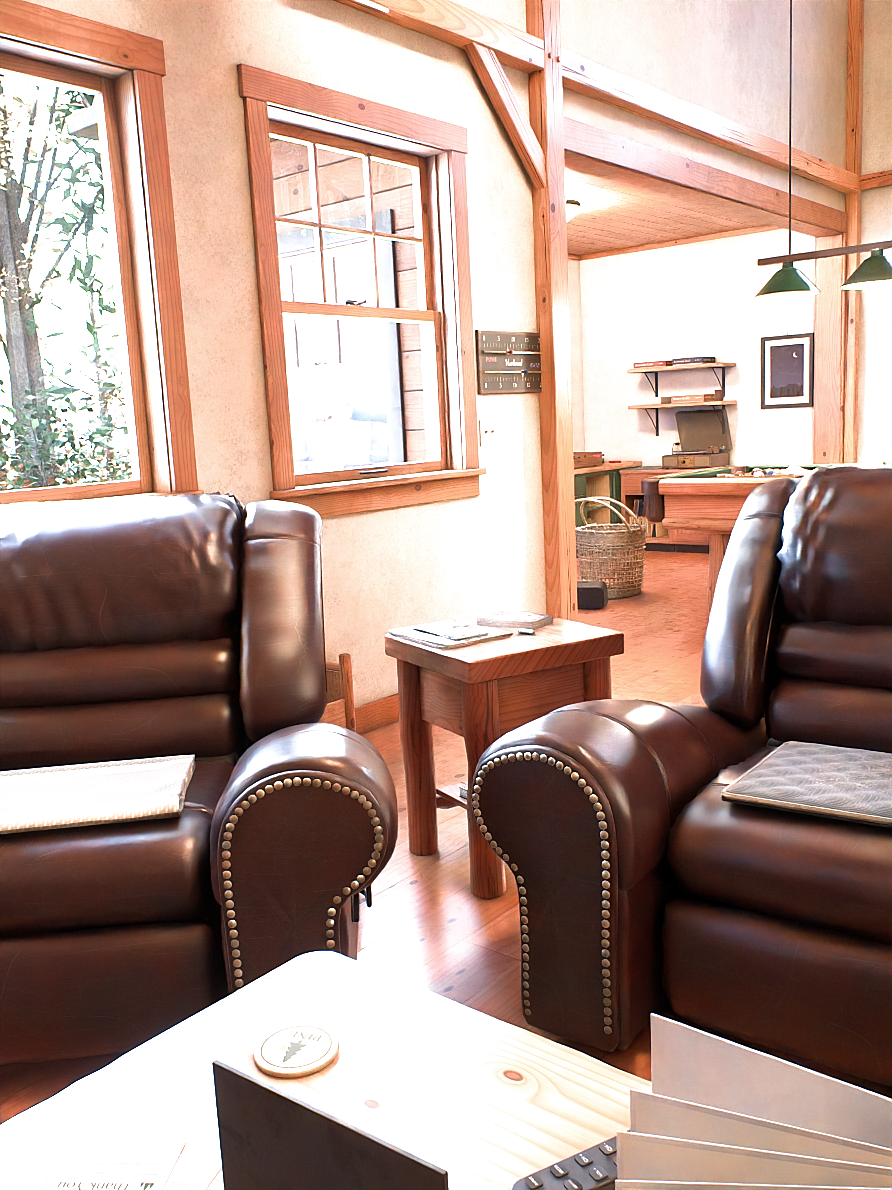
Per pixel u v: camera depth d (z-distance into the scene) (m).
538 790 1.859
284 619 2.409
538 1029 2.045
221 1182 1.040
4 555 2.410
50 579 2.400
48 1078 1.968
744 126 6.092
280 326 3.579
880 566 2.202
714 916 1.846
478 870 2.602
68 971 1.853
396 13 3.830
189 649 2.436
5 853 1.872
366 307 4.024
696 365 8.368
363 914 2.561
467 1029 1.279
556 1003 1.916
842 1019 1.714
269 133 3.657
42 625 2.402
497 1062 1.210
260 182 3.471
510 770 1.889
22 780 2.195
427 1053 1.234
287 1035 1.269
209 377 3.390
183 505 2.533
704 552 8.512
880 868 1.681
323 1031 1.274
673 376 8.827
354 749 1.903
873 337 7.758
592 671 2.701
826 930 1.757
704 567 7.780
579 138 4.898
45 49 2.887
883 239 7.605
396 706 4.185
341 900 1.826
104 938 1.870
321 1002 1.355
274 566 2.483
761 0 6.347
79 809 1.930
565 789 1.826
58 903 1.850
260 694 2.341
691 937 1.857
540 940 1.909
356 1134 0.736
